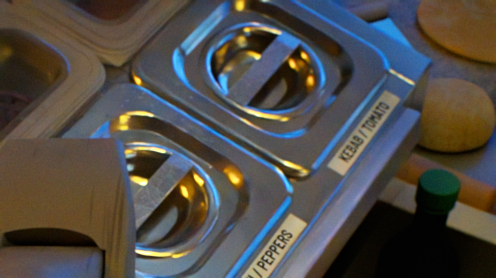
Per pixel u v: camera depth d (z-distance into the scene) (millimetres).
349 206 1004
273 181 972
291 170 985
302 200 978
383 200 1146
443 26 1686
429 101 1524
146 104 991
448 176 1089
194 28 1053
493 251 1159
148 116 985
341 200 1008
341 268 1106
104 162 669
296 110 1030
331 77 1065
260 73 1044
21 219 648
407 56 1102
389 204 1176
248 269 927
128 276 634
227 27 1071
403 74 1087
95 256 630
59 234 648
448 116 1511
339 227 990
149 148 973
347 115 1031
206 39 1060
